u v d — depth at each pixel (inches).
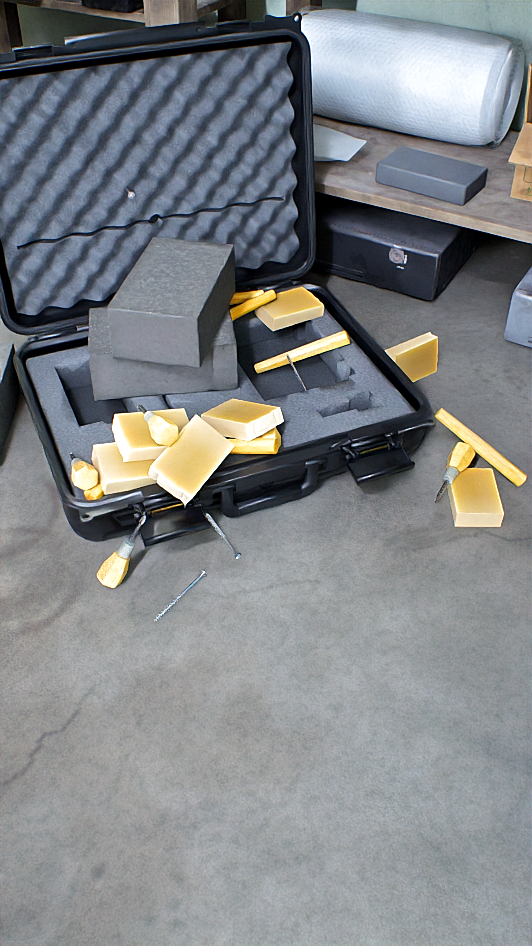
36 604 41.72
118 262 53.23
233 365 48.83
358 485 47.99
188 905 31.45
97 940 30.49
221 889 31.89
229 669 39.10
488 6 64.91
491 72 57.49
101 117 48.52
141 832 33.48
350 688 38.40
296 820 33.90
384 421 46.72
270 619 41.18
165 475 41.77
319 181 58.19
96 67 47.45
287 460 44.71
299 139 54.21
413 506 46.81
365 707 37.69
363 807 34.31
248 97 51.06
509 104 61.52
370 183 58.03
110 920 31.02
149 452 43.08
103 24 81.62
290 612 41.50
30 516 46.07
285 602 41.94
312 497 47.27
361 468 45.28
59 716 37.23
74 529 43.54
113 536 44.05
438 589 42.58
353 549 44.50
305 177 54.53
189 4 53.79
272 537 45.08
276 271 57.84
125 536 45.06
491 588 42.64
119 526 43.49
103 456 42.91
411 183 56.64
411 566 43.67
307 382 53.62
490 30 65.86
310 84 51.41
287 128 53.34
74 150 49.14
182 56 48.55
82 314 53.32
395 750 36.17
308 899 31.64
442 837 33.40
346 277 64.43
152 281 47.08
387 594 42.34
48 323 52.51
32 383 50.39
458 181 55.16
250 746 36.27
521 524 45.86
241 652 39.78
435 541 44.93
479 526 45.72
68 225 50.64
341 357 52.54
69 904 31.41
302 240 57.82
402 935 30.70
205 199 53.00
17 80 46.04
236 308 53.76
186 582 42.82
